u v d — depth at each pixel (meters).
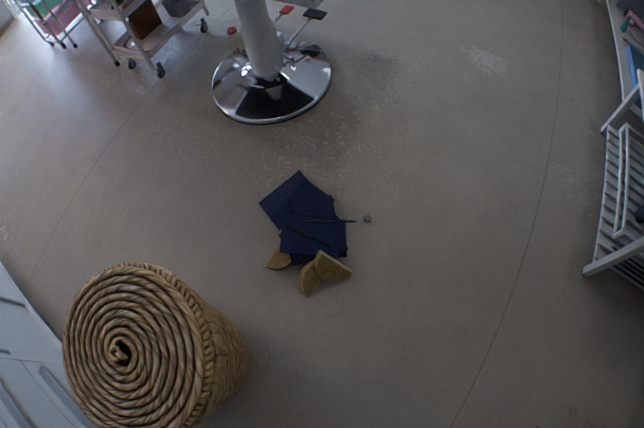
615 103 1.351
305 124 1.414
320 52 1.517
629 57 1.220
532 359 1.018
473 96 1.404
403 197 1.269
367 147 1.352
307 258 1.171
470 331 1.083
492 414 0.972
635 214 1.034
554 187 1.226
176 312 0.691
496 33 1.547
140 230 1.319
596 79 1.413
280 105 1.417
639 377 0.899
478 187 1.256
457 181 1.272
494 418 0.965
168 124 1.491
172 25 1.521
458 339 1.079
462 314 1.106
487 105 1.383
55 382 0.768
